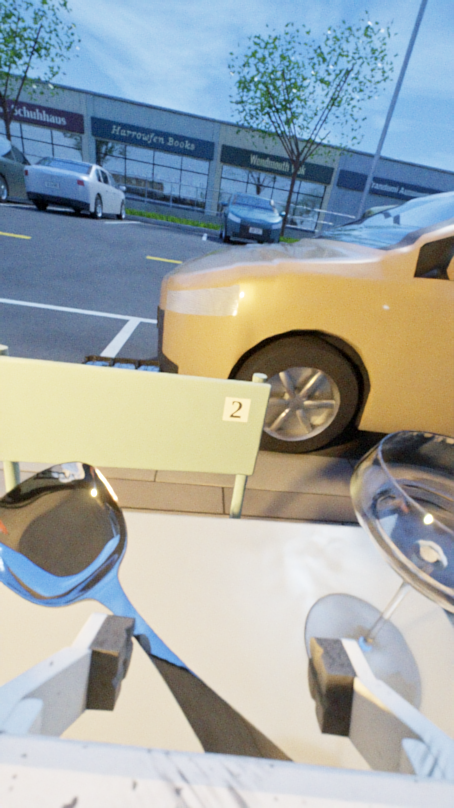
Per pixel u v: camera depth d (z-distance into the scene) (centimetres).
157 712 18.4
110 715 18.0
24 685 7.7
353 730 8.9
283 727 18.7
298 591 26.1
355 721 8.9
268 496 137.0
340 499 142.4
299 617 24.3
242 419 44.3
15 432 41.5
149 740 17.3
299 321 131.3
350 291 127.1
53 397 40.3
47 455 43.2
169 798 5.2
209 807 5.2
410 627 24.9
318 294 127.3
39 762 5.5
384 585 27.8
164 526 29.5
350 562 29.3
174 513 121.3
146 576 25.2
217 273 134.1
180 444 44.8
